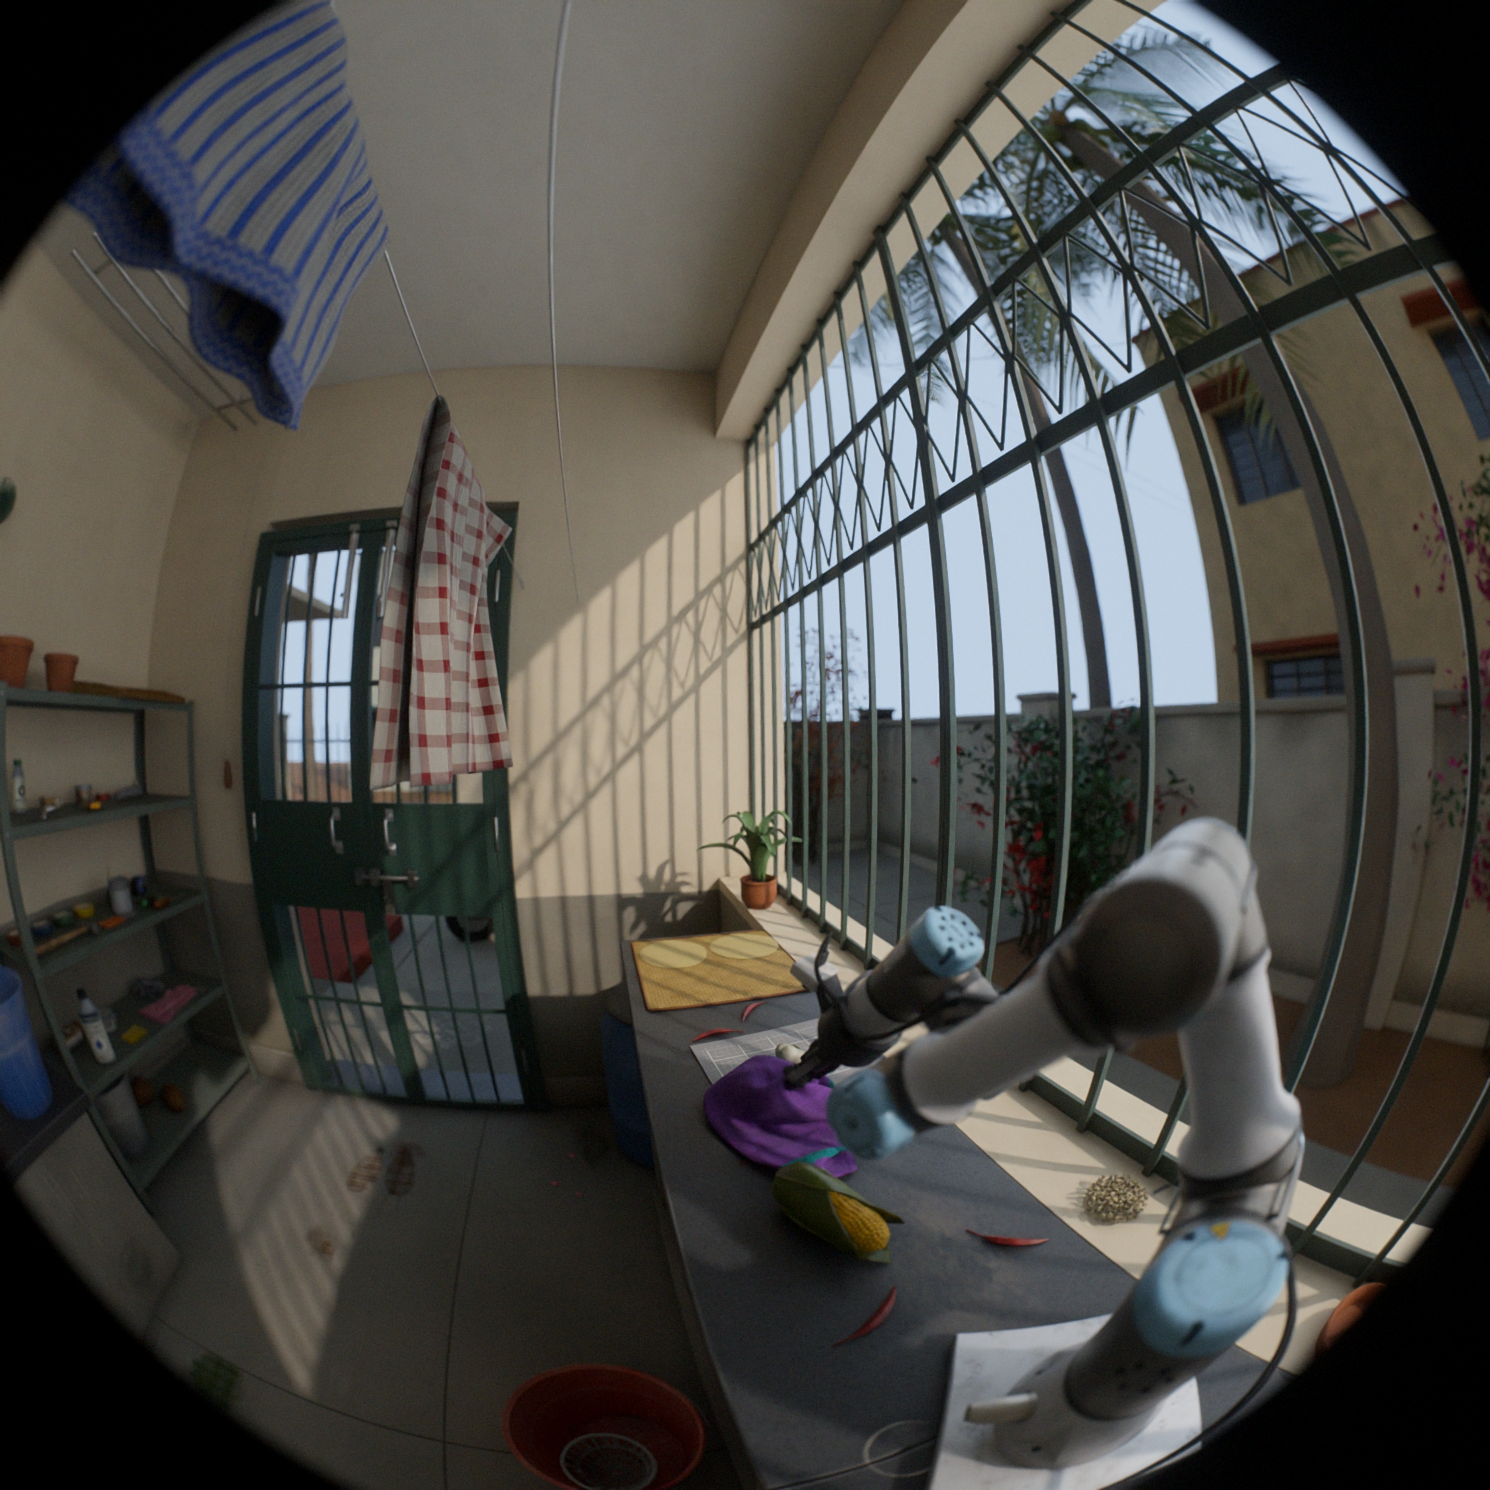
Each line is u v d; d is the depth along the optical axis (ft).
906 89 1.265
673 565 5.639
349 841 4.620
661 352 5.268
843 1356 0.638
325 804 4.555
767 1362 0.639
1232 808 7.123
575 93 1.672
